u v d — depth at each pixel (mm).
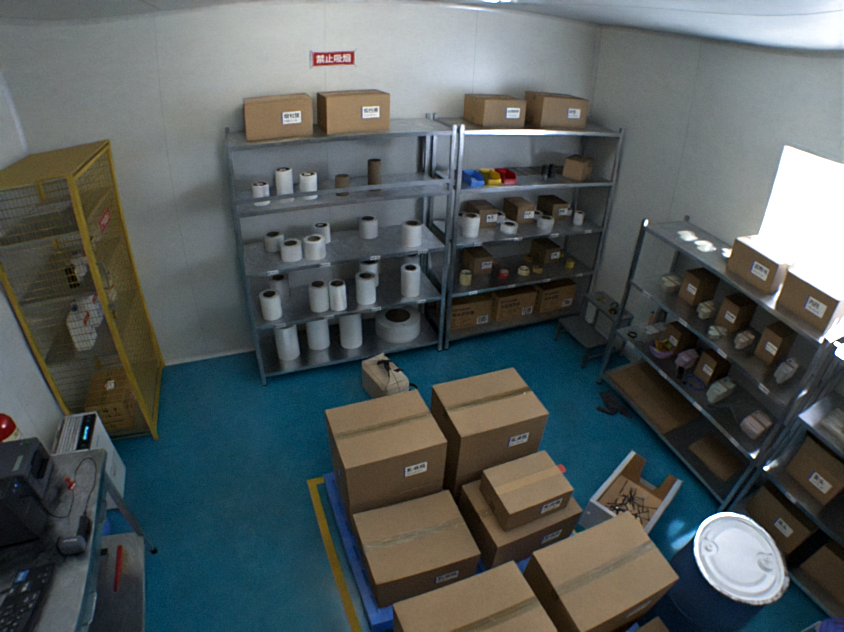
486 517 2165
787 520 2139
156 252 3212
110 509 2418
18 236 2082
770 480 2338
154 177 2938
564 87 3734
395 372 3342
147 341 3255
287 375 3673
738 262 2395
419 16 3033
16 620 1171
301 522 2556
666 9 1729
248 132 2666
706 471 2746
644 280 3194
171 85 2671
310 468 2909
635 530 1756
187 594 2052
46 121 2421
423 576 1933
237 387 3513
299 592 2168
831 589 1929
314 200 3028
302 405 3398
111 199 2840
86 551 1401
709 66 2632
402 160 3589
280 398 3445
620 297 4047
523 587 1561
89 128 2571
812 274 2050
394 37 3060
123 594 1814
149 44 2469
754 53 2285
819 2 1057
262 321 3333
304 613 2065
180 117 2807
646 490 2780
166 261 3279
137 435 2903
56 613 1206
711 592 1506
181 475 2742
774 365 2363
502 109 3213
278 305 3328
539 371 3841
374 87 3211
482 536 2177
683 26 2251
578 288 4615
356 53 3027
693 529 2488
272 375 3524
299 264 3177
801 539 2055
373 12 2911
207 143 2975
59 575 1307
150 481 2660
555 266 4266
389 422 2294
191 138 2912
